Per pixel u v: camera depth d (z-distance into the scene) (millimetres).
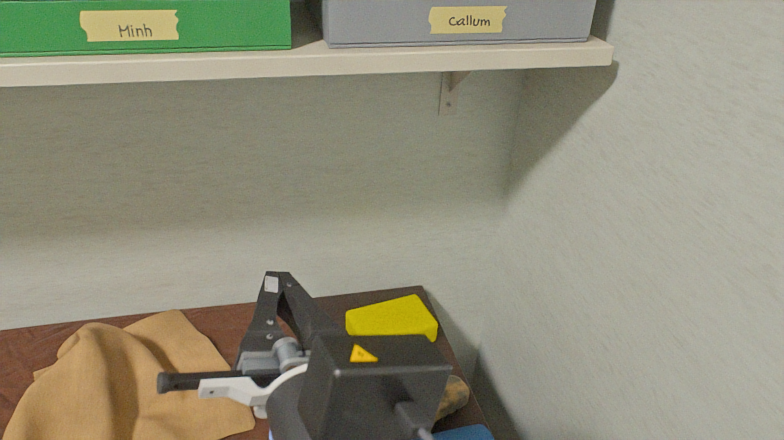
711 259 479
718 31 450
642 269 565
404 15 495
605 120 600
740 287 453
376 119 743
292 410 346
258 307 411
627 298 592
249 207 767
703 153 476
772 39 406
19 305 765
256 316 404
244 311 818
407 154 780
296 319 434
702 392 503
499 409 947
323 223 807
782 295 417
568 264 697
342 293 880
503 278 883
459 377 733
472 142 793
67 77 446
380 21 493
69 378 601
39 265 742
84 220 724
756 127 425
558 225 711
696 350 505
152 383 667
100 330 654
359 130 745
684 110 492
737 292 456
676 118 502
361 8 484
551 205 723
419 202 825
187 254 783
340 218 809
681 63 490
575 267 682
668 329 537
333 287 870
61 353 687
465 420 678
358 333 745
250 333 389
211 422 652
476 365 1030
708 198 476
